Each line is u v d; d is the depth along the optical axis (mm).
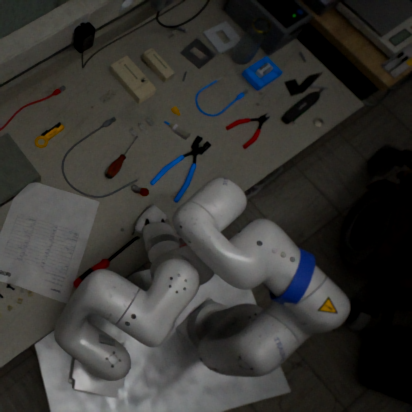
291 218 2198
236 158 1301
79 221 1234
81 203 1250
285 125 1337
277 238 753
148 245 1091
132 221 1237
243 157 1302
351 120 2369
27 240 1215
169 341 1249
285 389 1216
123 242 1219
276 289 756
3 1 1021
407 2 1429
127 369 970
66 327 933
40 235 1220
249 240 755
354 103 1364
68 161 1288
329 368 1989
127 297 820
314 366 1990
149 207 1224
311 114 1350
